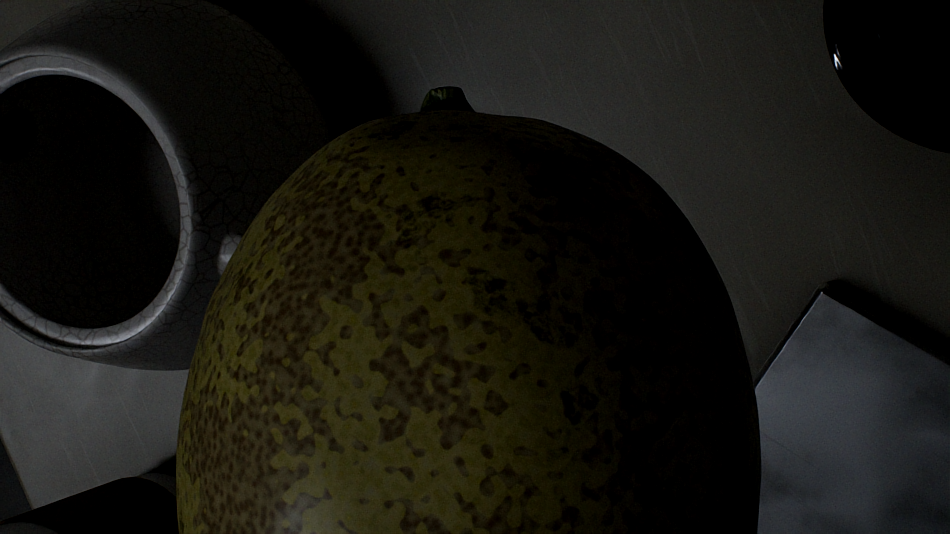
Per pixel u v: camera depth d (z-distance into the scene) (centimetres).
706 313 13.3
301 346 12.5
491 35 38.1
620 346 12.4
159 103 33.6
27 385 47.6
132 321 35.7
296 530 12.3
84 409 46.8
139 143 42.9
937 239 34.5
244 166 34.7
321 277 12.7
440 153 13.4
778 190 35.8
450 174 13.1
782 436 36.0
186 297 34.6
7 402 48.1
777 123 35.4
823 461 35.7
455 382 11.9
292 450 12.3
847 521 35.7
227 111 34.7
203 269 34.4
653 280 13.0
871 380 34.7
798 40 34.8
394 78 39.6
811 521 36.1
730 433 13.1
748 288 36.6
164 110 33.5
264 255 13.6
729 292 36.8
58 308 41.3
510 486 11.8
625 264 12.9
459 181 13.0
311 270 12.8
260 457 12.6
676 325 12.9
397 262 12.5
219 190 34.1
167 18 36.0
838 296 34.8
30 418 47.9
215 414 13.3
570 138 14.4
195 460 13.7
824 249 35.6
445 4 38.5
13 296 37.3
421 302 12.2
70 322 41.0
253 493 12.6
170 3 36.9
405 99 39.6
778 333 36.5
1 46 45.1
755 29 35.2
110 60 33.9
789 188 35.6
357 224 12.9
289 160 35.9
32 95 41.4
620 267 12.9
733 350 13.5
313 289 12.7
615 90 37.0
